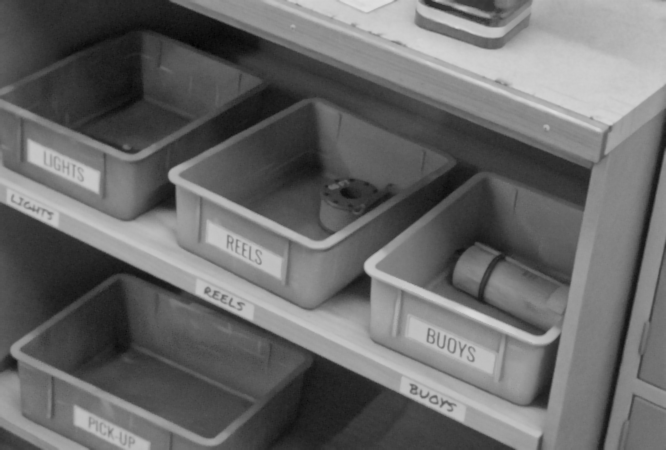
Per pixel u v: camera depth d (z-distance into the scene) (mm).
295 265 2275
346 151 2563
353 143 2552
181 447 2520
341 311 2306
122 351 2830
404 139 2502
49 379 2595
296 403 2707
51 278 2781
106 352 2821
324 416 2758
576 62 2042
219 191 2438
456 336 2180
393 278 2193
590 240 2010
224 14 2124
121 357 2816
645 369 2187
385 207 2336
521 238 2449
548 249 2433
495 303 2333
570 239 2412
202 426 2694
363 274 2375
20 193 2459
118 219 2429
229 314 2960
